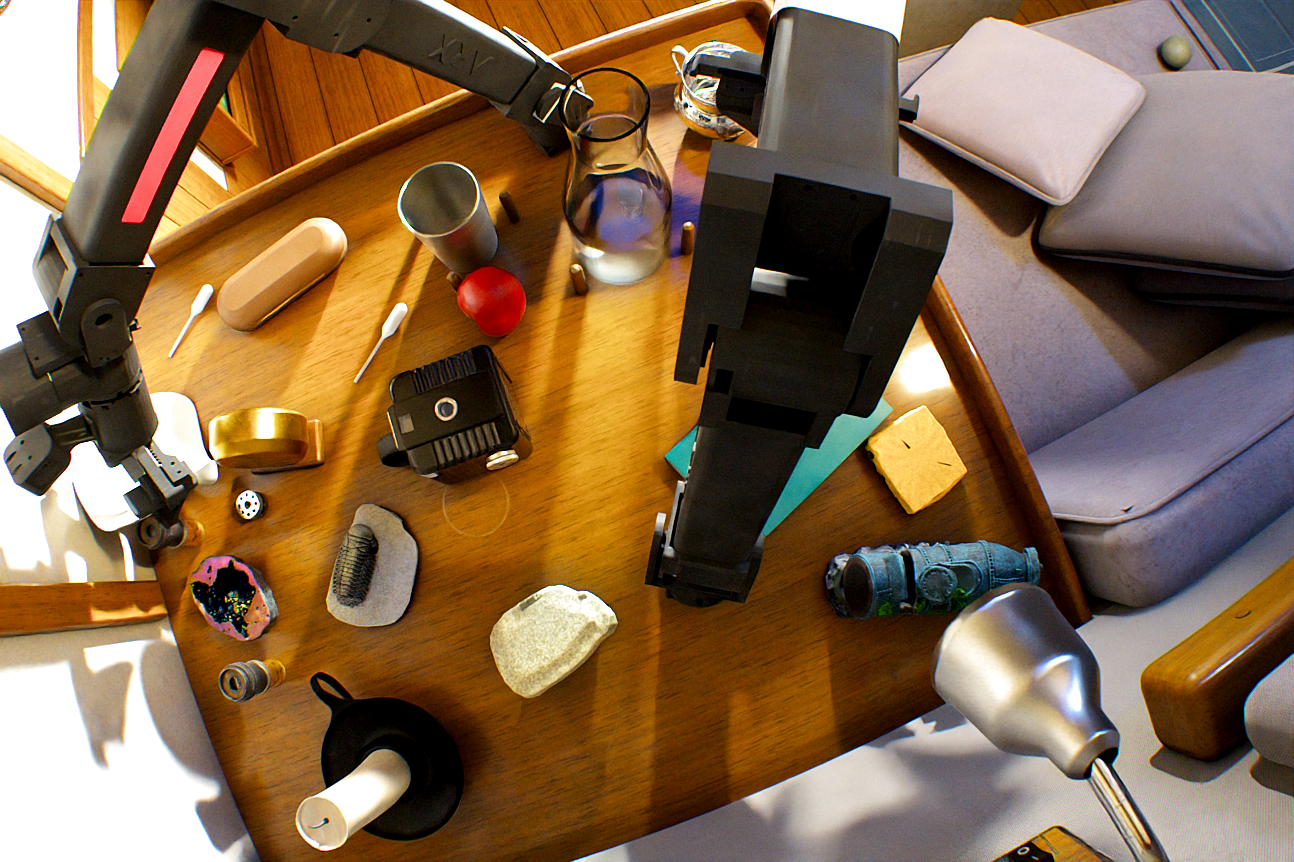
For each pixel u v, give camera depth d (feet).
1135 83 2.882
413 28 1.427
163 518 1.795
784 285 0.933
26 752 1.293
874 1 0.892
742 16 2.422
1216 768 0.892
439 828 1.830
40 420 1.362
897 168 0.799
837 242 0.854
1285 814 0.684
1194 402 2.339
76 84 2.517
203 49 1.072
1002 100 2.966
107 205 1.157
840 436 2.061
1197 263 2.484
